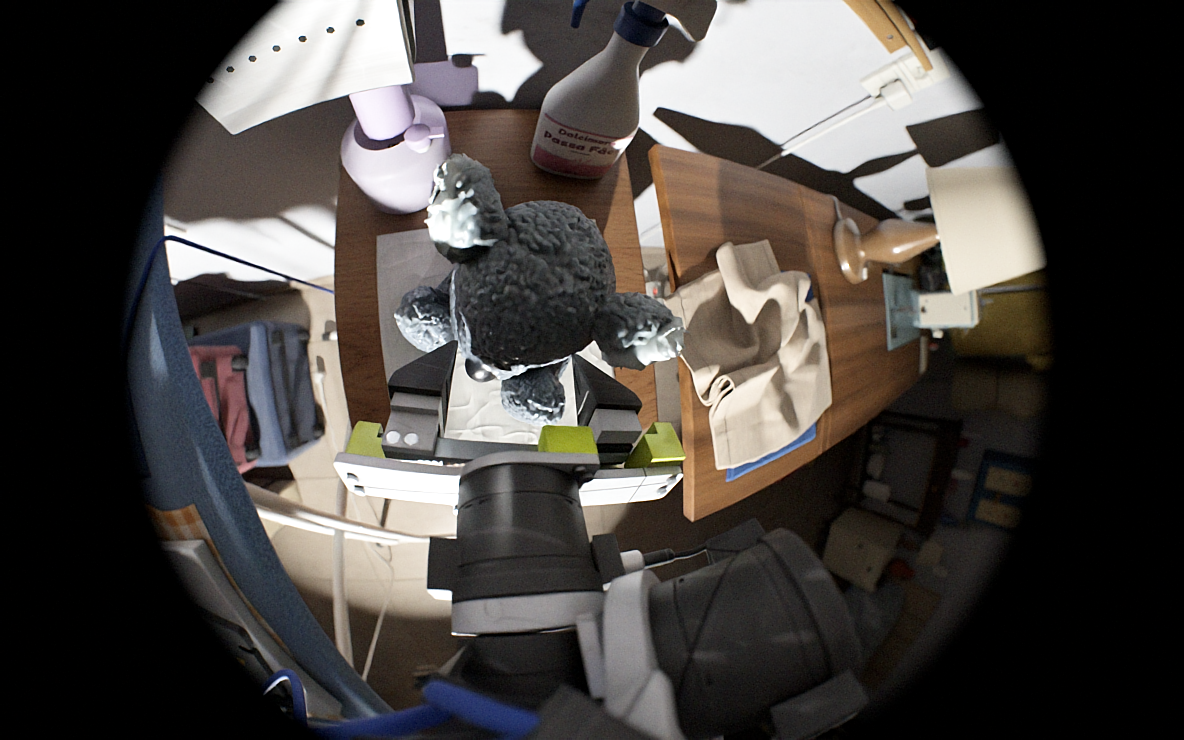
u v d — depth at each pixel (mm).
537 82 255
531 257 116
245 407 491
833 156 379
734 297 292
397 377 124
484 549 83
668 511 1211
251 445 487
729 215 327
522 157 290
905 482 1297
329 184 330
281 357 617
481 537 86
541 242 117
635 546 1171
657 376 1162
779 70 214
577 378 189
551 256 120
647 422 345
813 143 354
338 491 467
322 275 721
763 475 361
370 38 55
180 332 98
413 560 894
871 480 1545
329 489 799
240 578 96
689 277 310
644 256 1129
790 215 366
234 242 336
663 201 306
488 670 53
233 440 425
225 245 326
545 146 252
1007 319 396
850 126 281
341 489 472
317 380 762
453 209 105
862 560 1269
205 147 121
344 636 277
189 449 89
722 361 297
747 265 324
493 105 282
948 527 895
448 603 931
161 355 79
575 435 127
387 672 811
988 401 613
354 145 164
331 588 769
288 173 258
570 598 73
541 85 261
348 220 238
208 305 547
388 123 159
